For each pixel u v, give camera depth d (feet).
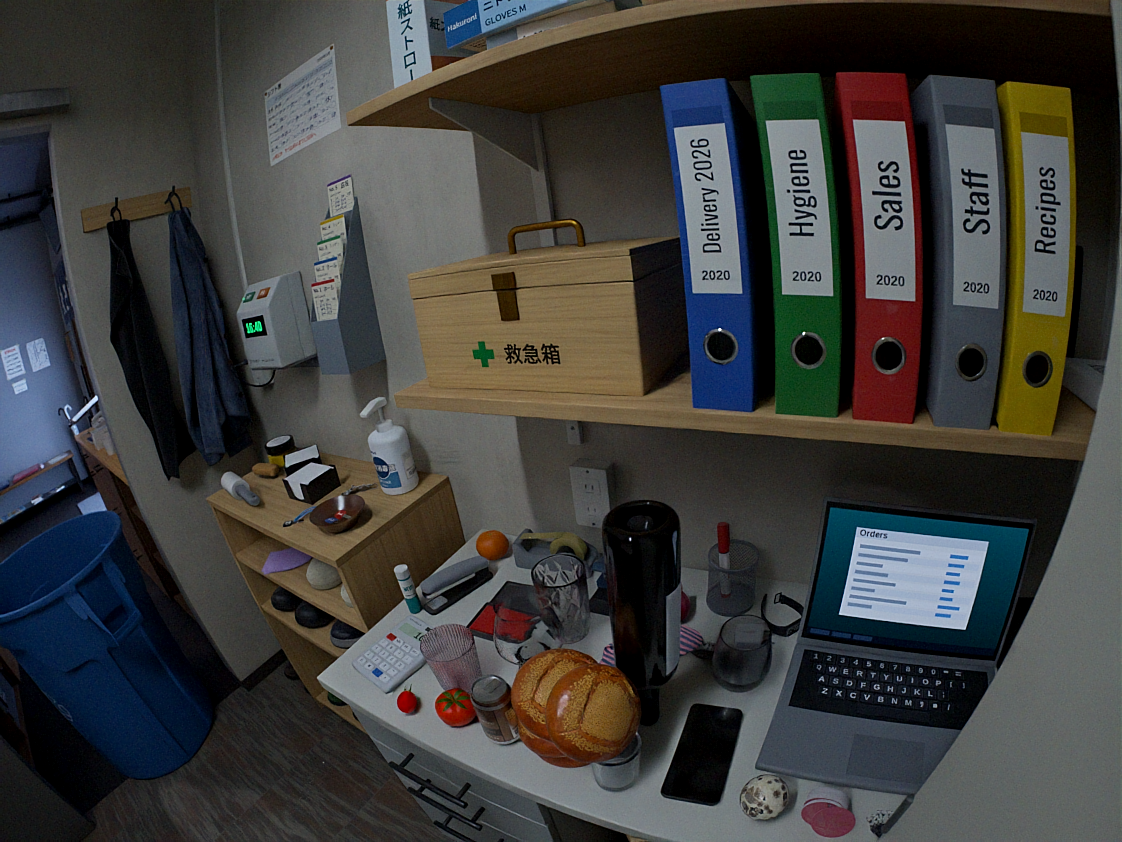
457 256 2.848
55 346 11.009
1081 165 1.140
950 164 0.942
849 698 1.745
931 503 2.069
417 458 3.697
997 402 1.154
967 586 1.681
